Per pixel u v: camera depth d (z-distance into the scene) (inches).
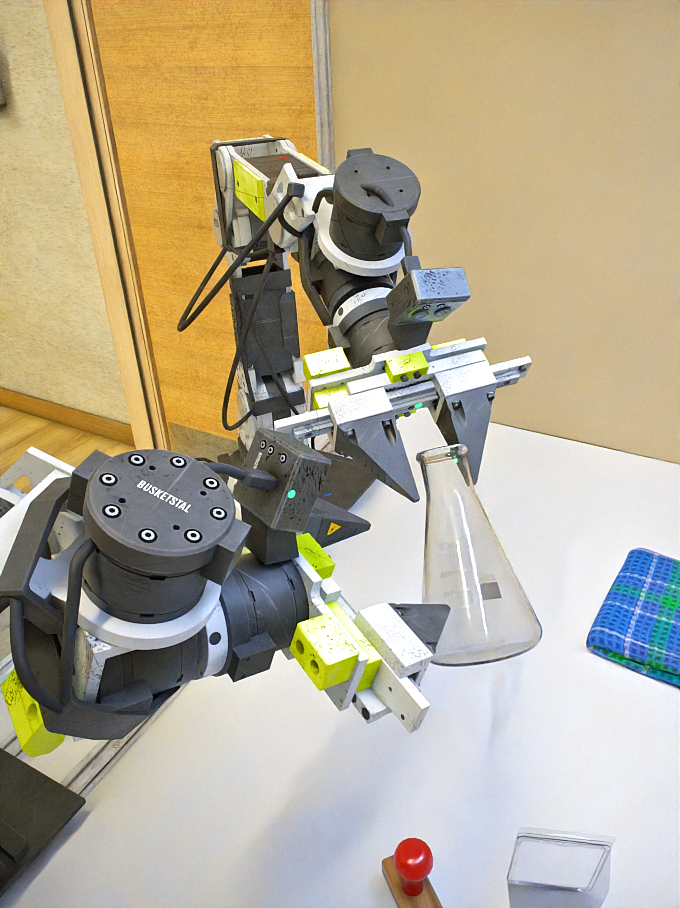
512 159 40.57
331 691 15.73
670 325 40.72
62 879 24.55
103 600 12.33
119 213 84.26
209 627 14.50
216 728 29.52
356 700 15.78
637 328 41.68
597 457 45.27
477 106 40.11
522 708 29.82
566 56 36.87
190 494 12.46
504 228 42.65
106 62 74.21
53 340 110.25
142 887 24.26
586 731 28.78
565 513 40.64
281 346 36.08
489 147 40.86
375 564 37.61
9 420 120.63
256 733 29.26
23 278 106.77
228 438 92.28
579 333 43.48
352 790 27.02
